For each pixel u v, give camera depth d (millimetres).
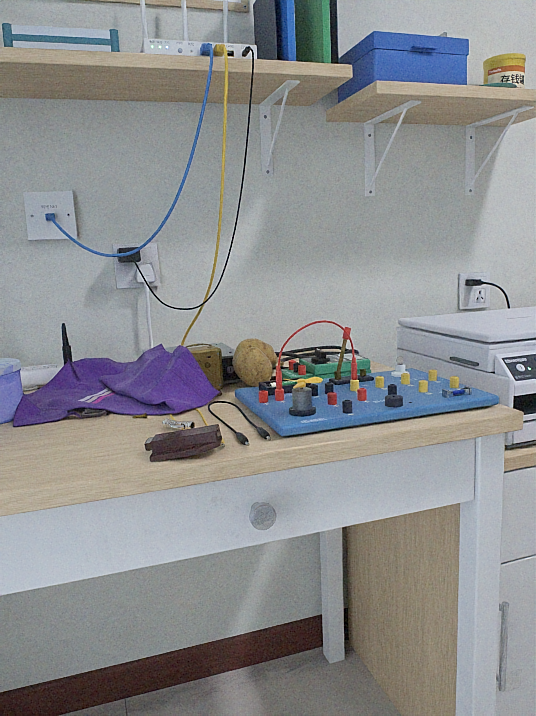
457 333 1013
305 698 1233
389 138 1252
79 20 1031
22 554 580
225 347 1020
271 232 1204
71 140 1059
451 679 979
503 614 891
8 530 572
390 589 1165
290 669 1322
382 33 1007
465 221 1343
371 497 697
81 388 954
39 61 847
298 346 1263
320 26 1003
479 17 1272
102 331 1130
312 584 1371
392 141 1255
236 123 1146
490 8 1277
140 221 1120
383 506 705
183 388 829
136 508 609
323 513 680
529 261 1417
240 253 1191
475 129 1313
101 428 739
